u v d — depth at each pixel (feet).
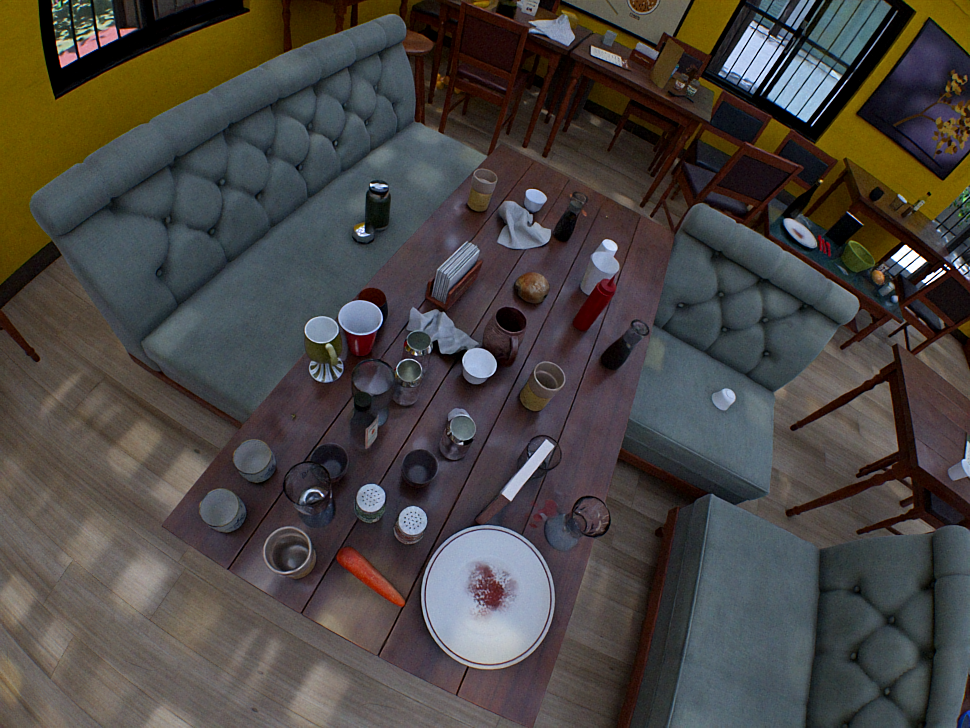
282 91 4.658
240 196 4.620
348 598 2.516
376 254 5.453
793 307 5.378
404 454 3.089
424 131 7.256
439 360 3.578
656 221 10.117
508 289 4.200
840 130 9.927
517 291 4.167
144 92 5.710
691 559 4.578
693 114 8.134
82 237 3.244
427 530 2.853
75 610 3.680
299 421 3.012
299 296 4.825
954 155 8.748
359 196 5.943
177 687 3.661
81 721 3.080
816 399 8.337
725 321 5.714
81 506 4.229
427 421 3.268
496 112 10.971
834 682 3.691
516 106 9.849
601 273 4.130
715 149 10.502
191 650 3.886
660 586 4.911
